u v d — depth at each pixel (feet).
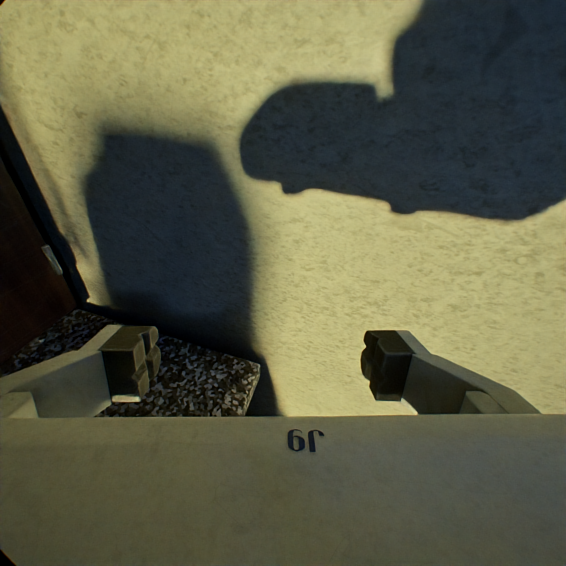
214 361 1.146
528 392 0.939
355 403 1.244
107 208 0.958
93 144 0.824
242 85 0.631
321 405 1.328
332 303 0.938
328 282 0.892
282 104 0.632
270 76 0.607
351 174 0.682
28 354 1.087
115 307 1.310
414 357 0.265
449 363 0.254
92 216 1.000
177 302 1.159
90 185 0.919
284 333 1.092
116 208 0.947
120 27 0.628
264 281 0.961
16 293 0.987
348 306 0.927
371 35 0.526
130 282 1.166
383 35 0.522
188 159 0.772
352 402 1.246
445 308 0.833
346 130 0.629
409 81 0.550
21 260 0.977
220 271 0.989
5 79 0.777
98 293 1.279
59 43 0.683
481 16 0.476
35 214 1.076
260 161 0.722
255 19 0.557
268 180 0.747
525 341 0.826
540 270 0.695
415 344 0.285
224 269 0.979
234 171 0.757
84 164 0.876
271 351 1.183
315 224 0.786
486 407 0.199
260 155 0.713
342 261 0.833
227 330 1.179
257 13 0.551
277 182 0.743
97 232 1.042
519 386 0.934
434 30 0.500
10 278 0.957
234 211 0.831
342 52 0.551
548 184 0.588
